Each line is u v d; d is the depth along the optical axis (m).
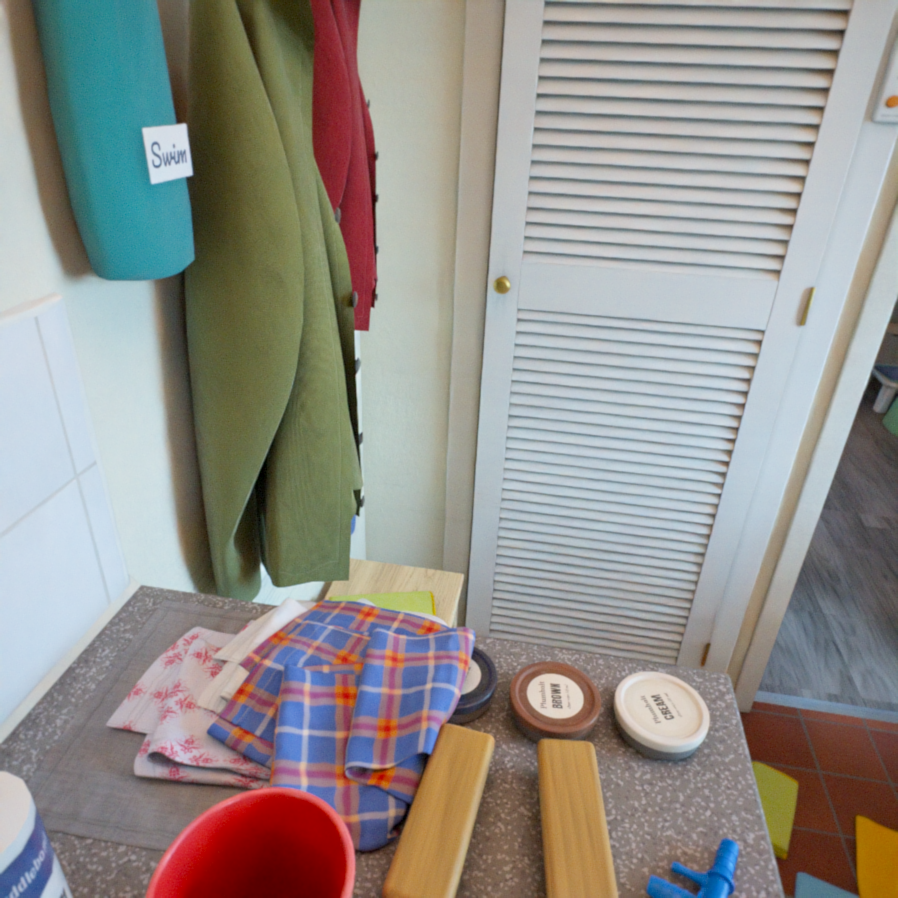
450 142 1.244
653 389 1.357
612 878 0.432
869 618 2.066
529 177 1.225
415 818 0.461
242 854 0.419
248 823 0.413
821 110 1.101
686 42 1.081
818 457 1.385
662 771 0.541
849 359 1.285
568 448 1.451
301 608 0.659
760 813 0.513
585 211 1.235
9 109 0.495
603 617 1.643
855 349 1.275
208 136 0.626
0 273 0.504
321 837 0.408
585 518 1.533
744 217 1.183
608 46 1.110
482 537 1.589
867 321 1.249
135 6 0.507
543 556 1.590
